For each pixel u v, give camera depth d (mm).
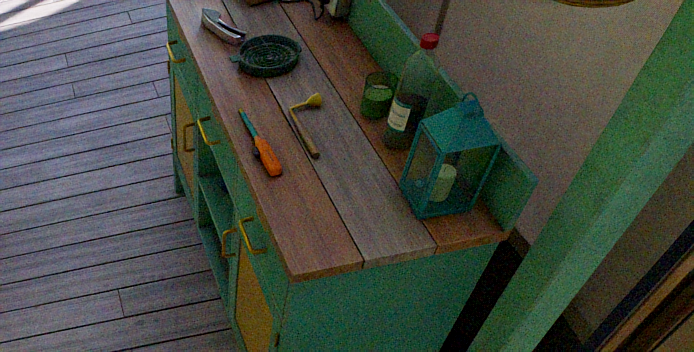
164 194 2722
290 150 1502
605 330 1378
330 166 1451
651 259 1240
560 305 1350
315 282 1337
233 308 1993
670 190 1173
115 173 2846
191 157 2219
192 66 1876
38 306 2471
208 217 2300
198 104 1899
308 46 1727
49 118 3154
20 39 3624
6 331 2424
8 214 2799
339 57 1677
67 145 3012
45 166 2948
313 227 1355
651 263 1242
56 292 2499
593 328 1426
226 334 2265
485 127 1169
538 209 1534
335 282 1346
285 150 1504
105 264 2543
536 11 1414
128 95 3164
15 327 2429
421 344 1605
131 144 2945
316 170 1451
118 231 2637
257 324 1742
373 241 1309
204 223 2322
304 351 1555
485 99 1641
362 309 1442
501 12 1516
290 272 1297
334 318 1456
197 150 2056
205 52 1783
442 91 1383
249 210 1559
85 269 2544
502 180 1246
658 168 1046
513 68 1521
